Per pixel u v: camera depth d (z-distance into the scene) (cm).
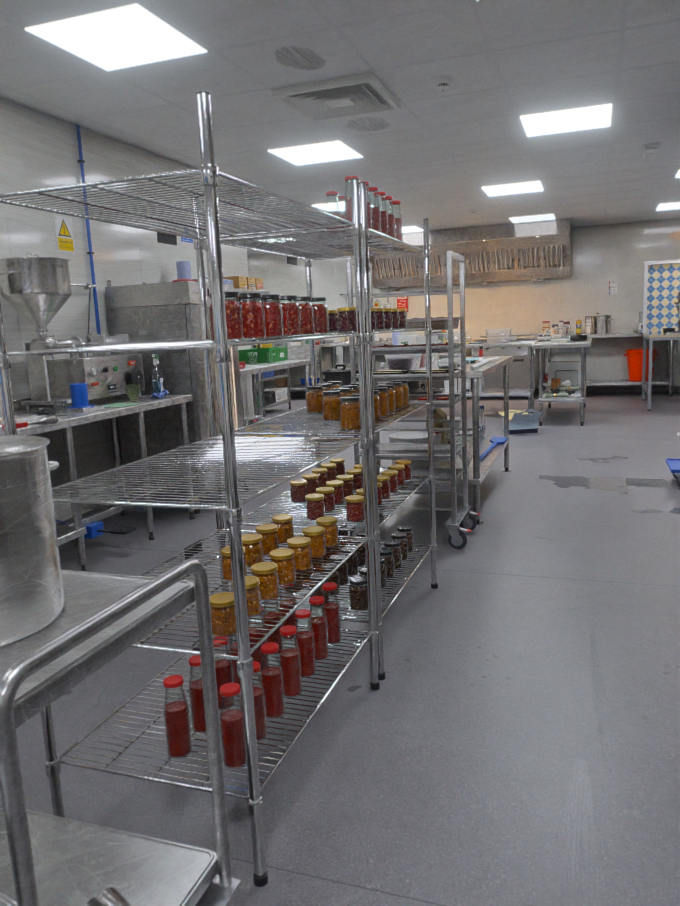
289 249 272.1
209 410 237.3
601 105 447.5
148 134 469.5
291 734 212.1
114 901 113.9
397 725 214.3
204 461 194.7
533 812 174.0
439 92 410.3
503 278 1091.2
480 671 245.0
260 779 191.5
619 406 926.3
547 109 453.5
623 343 1069.1
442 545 384.6
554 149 563.1
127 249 492.0
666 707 217.5
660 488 487.2
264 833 171.0
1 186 387.1
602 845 162.2
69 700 237.9
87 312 454.2
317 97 402.3
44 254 418.0
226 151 523.1
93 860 138.2
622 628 273.4
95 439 463.3
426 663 252.4
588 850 160.8
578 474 541.3
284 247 259.2
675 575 325.7
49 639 107.4
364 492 224.7
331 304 1205.7
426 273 299.2
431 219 917.6
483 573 339.4
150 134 469.7
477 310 1129.5
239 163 562.5
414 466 438.4
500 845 163.6
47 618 111.7
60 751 208.7
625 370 1074.8
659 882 151.0
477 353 1055.4
